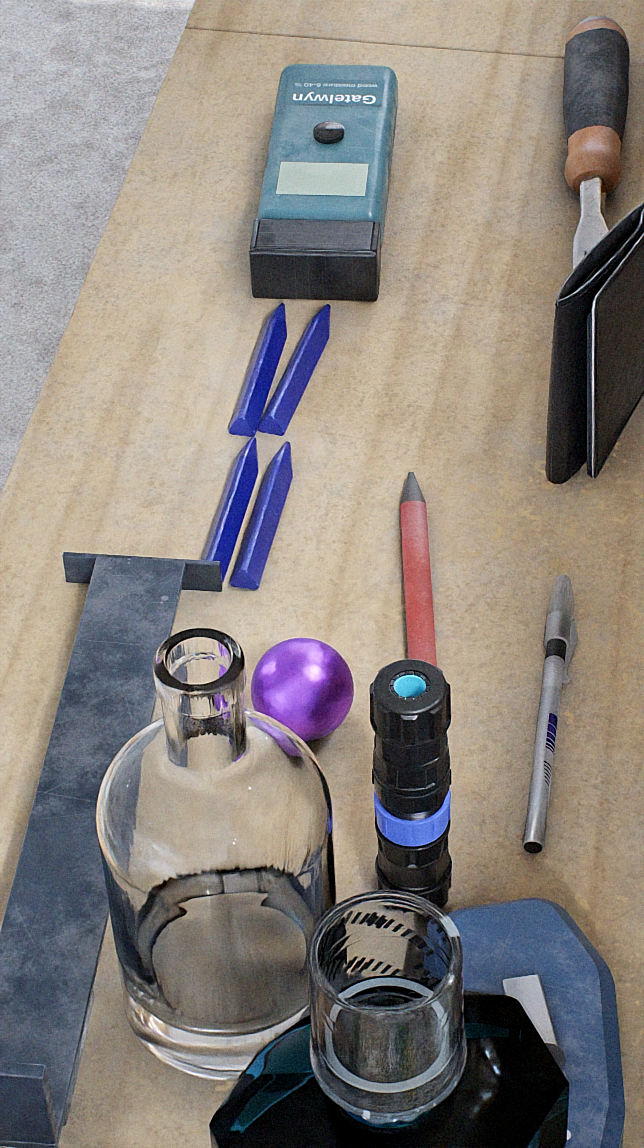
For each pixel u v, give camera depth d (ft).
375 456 4.047
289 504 3.981
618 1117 3.116
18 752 3.662
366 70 4.573
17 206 8.984
